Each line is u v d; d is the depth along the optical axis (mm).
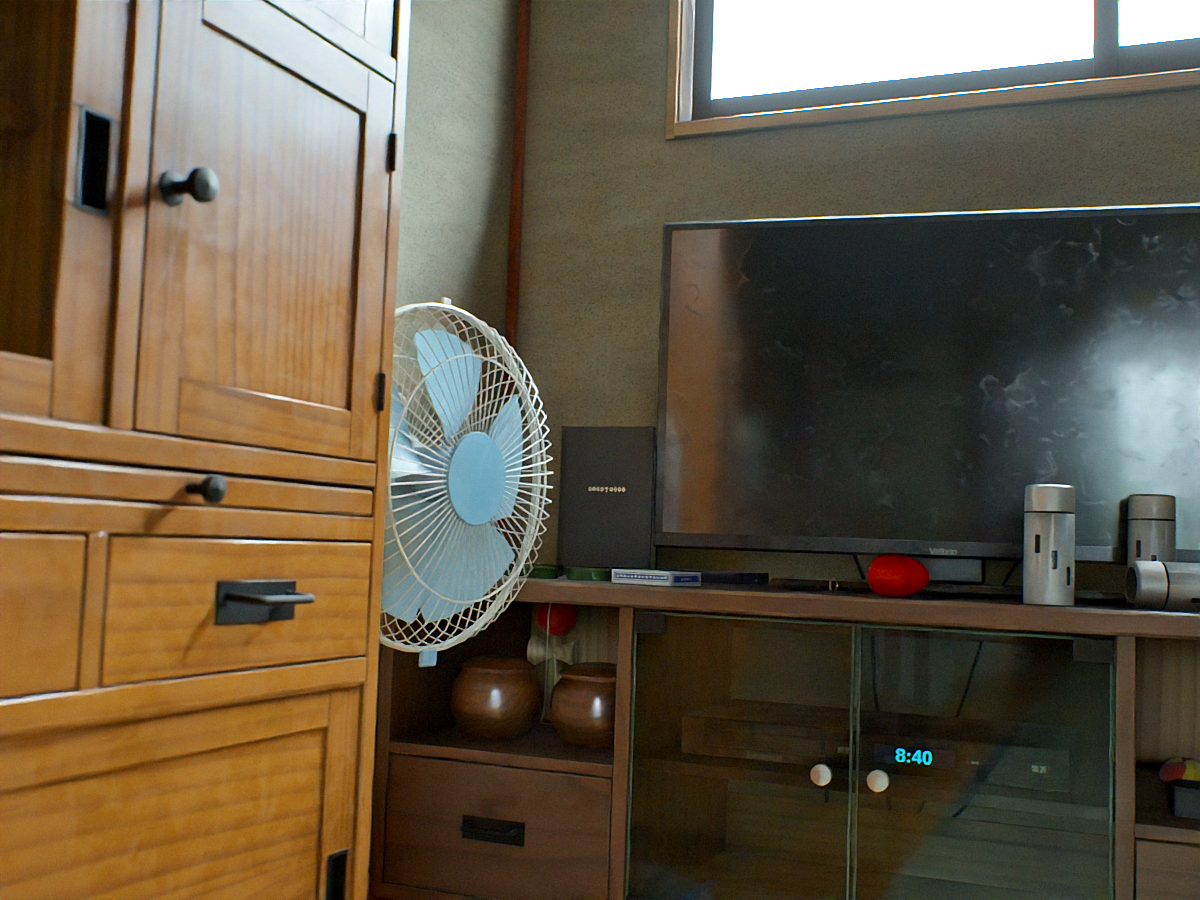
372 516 996
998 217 1561
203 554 813
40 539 693
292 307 904
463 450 1226
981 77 1884
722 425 1635
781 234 1634
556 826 1493
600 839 1470
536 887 1497
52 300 710
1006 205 1806
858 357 1594
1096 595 1420
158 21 777
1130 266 1514
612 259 2041
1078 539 1506
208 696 818
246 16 850
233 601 829
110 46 743
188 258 805
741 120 1958
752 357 1632
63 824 717
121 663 748
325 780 945
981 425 1547
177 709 793
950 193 1839
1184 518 1476
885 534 1568
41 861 703
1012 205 1803
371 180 989
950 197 1838
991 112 1825
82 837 730
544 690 1943
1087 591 1426
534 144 2114
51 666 700
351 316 972
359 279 974
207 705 819
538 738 1653
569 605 1838
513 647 1908
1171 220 1505
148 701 769
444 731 1683
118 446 745
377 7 1002
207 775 828
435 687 1696
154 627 773
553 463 2052
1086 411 1515
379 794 1590
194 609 806
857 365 1594
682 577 1530
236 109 847
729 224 1654
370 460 990
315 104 928
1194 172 1713
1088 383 1517
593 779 1480
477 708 1623
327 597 938
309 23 914
